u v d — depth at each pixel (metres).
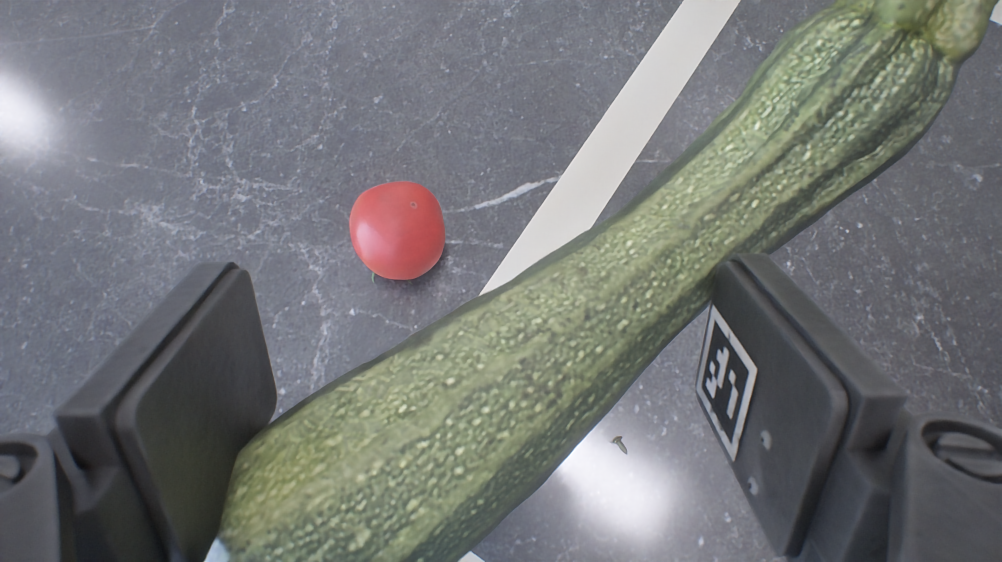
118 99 0.451
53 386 0.382
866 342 0.383
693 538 0.348
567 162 0.428
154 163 0.433
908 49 0.099
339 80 0.453
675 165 0.115
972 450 0.062
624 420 0.370
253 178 0.428
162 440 0.071
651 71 0.451
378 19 0.471
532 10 0.471
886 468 0.066
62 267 0.408
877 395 0.065
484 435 0.089
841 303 0.392
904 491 0.057
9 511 0.054
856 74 0.099
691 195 0.106
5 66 0.462
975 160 0.424
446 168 0.428
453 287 0.399
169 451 0.073
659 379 0.378
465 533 0.091
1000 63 0.449
